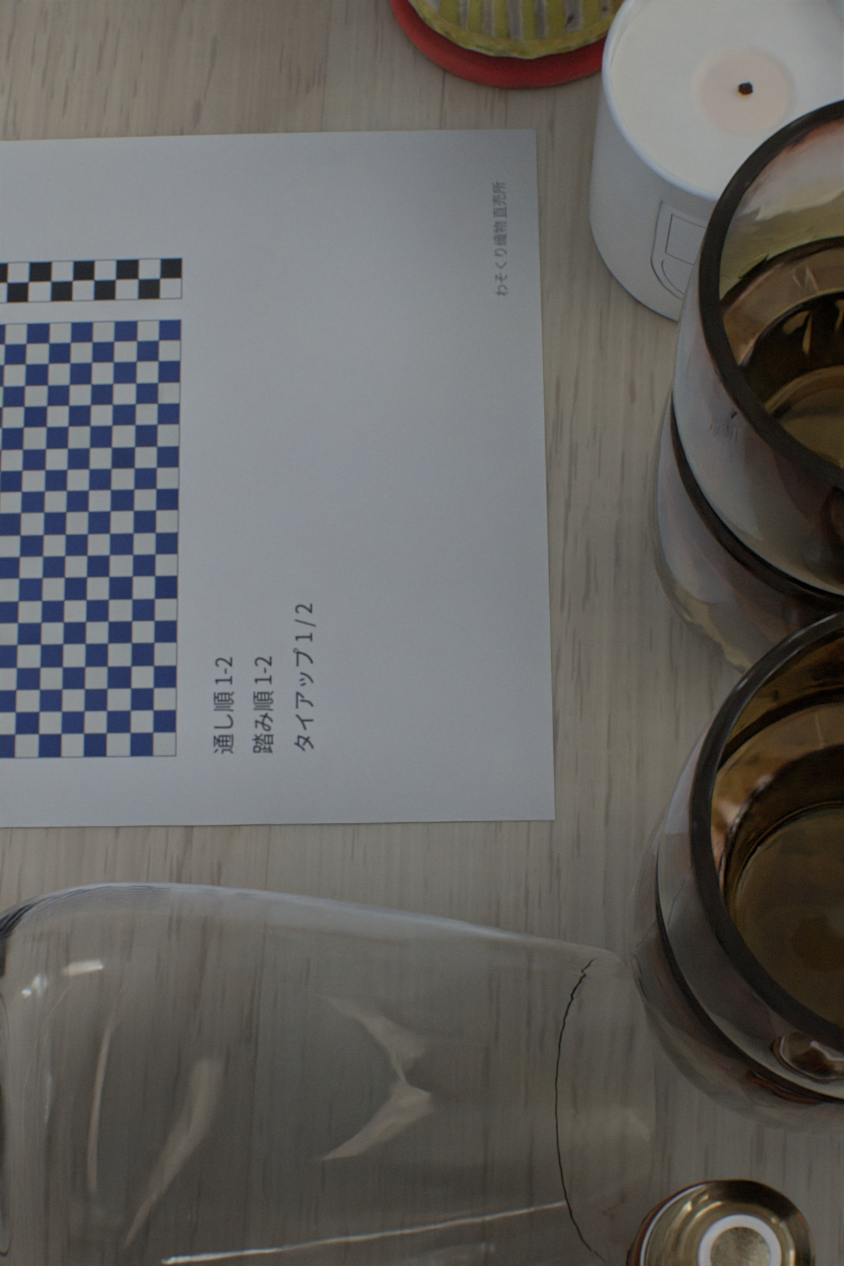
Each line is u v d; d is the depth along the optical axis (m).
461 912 0.545
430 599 0.561
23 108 0.592
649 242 0.547
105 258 0.582
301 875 0.547
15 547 0.566
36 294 0.580
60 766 0.554
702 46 0.533
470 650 0.558
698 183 0.525
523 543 0.564
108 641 0.560
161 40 0.596
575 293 0.579
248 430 0.571
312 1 0.598
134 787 0.552
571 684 0.556
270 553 0.564
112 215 0.585
